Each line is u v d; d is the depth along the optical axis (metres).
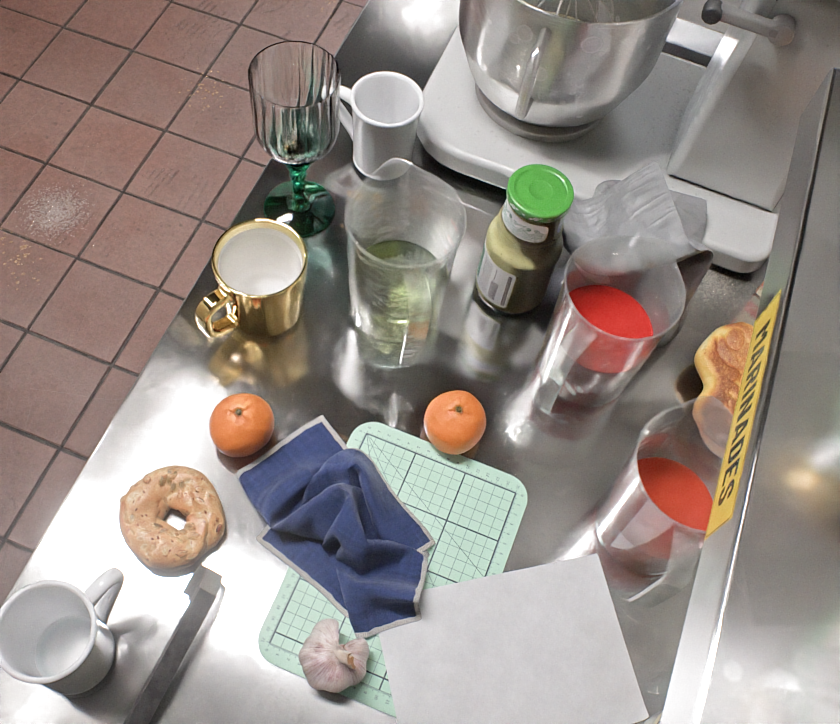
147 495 0.793
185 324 0.908
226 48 2.310
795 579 0.294
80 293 1.944
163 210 2.062
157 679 0.729
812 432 0.319
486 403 0.896
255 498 0.817
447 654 0.778
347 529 0.767
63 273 1.963
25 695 0.736
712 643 0.283
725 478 0.333
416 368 0.908
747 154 0.929
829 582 0.294
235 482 0.837
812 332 0.339
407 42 1.117
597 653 0.792
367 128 0.935
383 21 1.131
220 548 0.807
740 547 0.297
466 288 0.957
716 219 0.975
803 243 0.359
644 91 1.055
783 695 0.276
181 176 2.111
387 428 0.872
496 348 0.926
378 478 0.830
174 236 2.031
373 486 0.813
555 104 0.914
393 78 0.959
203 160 2.137
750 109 0.881
